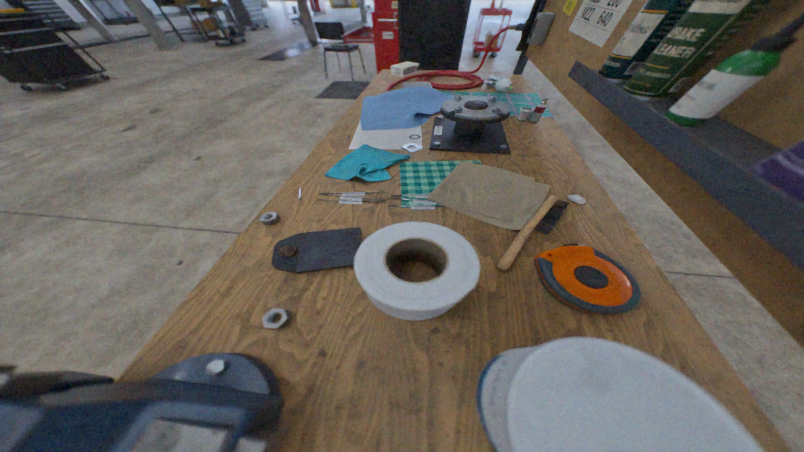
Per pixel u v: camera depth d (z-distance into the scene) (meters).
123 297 1.182
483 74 1.222
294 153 2.177
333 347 0.310
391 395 0.273
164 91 3.494
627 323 0.328
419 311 0.257
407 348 0.308
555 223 0.465
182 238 1.455
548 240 0.435
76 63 3.682
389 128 0.773
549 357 0.195
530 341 0.313
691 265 1.286
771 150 0.252
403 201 0.514
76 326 1.083
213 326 0.330
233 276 0.387
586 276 0.352
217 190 1.793
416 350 0.306
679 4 0.329
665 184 0.375
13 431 0.138
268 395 0.247
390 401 0.269
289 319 0.330
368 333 0.322
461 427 0.253
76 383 0.222
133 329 1.071
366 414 0.261
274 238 0.444
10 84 3.817
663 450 0.156
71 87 3.674
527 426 0.165
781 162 0.192
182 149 2.248
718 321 1.074
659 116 0.283
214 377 0.265
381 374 0.288
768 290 0.250
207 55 5.275
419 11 1.860
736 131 0.284
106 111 2.952
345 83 3.681
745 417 0.257
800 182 0.182
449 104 0.663
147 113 2.894
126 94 3.412
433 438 0.247
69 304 1.158
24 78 3.343
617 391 0.178
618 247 0.422
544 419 0.167
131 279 1.254
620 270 0.363
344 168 0.605
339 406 0.266
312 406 0.267
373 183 0.563
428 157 0.645
